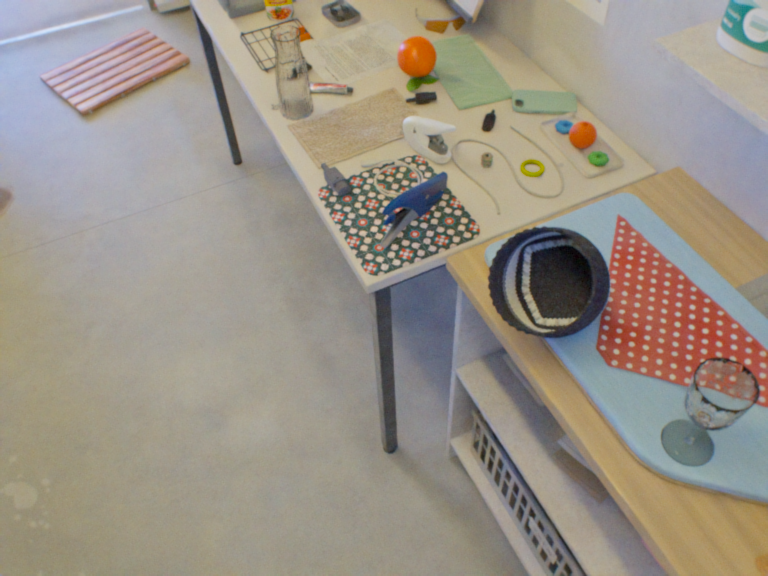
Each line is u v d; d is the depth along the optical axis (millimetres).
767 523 948
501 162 1516
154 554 1795
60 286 2389
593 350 1101
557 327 1120
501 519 1700
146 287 2373
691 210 1333
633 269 1201
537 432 1463
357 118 1624
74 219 2598
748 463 973
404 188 1466
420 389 2080
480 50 1787
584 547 1308
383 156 1542
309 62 1779
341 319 2257
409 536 1801
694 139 1355
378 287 1327
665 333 1115
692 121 1343
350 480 1905
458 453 1816
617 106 1529
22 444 2009
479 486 1756
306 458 1951
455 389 1644
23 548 1816
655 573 1274
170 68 3175
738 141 1258
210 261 2439
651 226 1269
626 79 1471
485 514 1831
